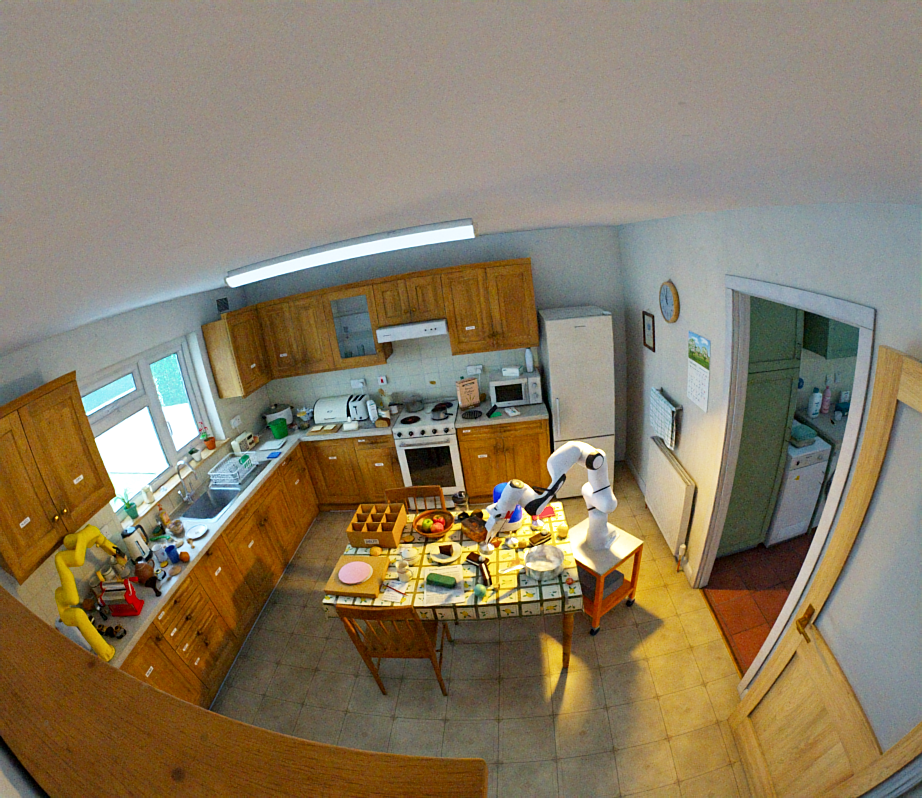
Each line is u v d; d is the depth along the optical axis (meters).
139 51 0.105
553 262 3.635
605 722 1.607
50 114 0.100
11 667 0.170
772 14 0.112
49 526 1.175
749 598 2.115
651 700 1.660
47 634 0.261
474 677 2.073
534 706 1.810
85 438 1.551
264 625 2.534
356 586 1.944
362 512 2.564
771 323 1.935
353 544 2.309
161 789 0.139
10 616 0.254
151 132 0.206
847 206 0.796
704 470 2.295
